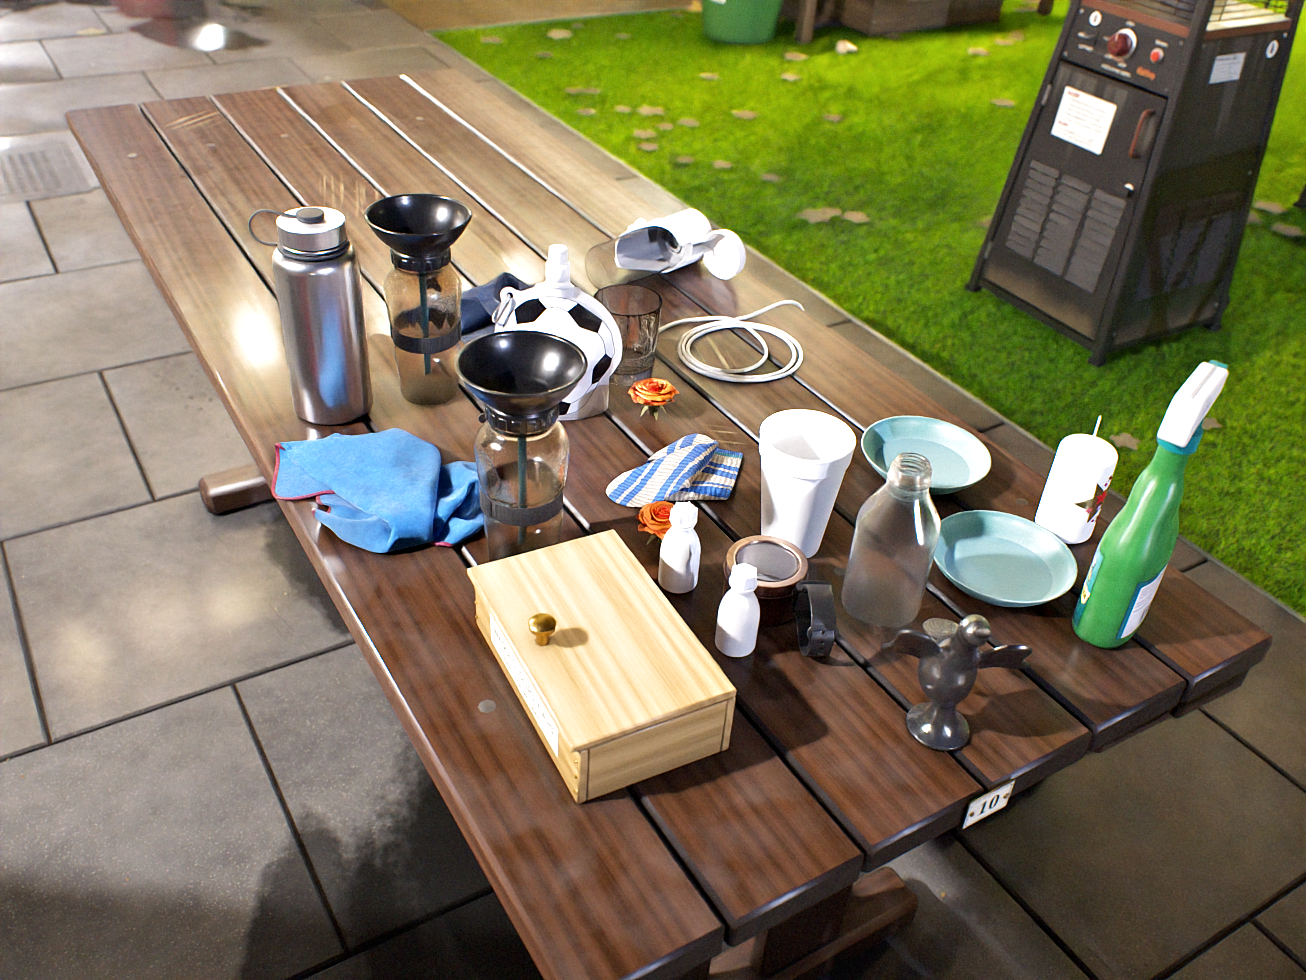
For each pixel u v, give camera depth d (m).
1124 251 2.988
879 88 5.138
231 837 1.761
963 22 6.086
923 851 1.812
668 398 1.355
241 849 1.744
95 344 2.930
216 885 1.692
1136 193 2.931
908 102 4.958
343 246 1.235
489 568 1.031
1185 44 2.736
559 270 1.262
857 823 0.913
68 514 2.369
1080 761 1.982
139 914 1.647
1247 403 3.038
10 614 2.124
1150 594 1.072
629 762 0.913
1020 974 1.649
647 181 4.047
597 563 1.045
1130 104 2.897
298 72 4.826
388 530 1.153
